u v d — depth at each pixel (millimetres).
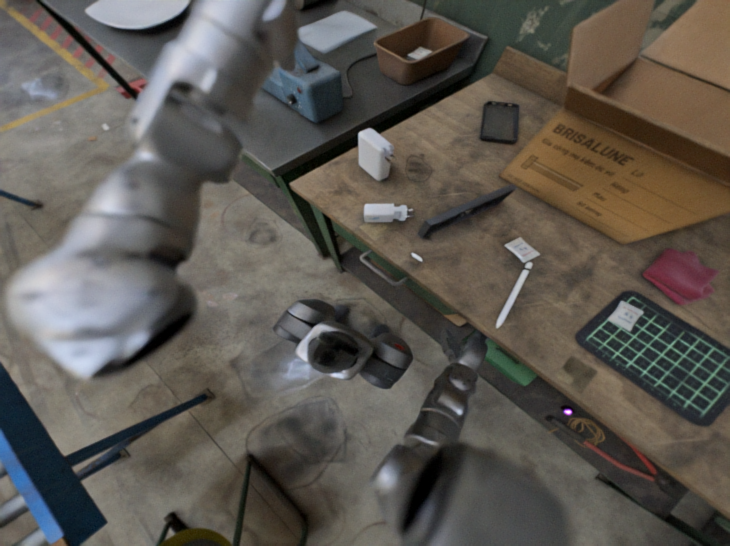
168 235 173
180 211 184
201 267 1324
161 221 172
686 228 488
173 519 961
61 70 1848
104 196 161
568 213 494
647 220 411
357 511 979
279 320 555
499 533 108
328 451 1046
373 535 955
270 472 1023
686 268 440
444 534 103
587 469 1022
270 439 1061
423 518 115
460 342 1002
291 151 555
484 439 1058
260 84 209
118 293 137
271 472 1023
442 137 567
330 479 1014
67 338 127
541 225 491
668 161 335
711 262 464
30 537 490
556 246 476
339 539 951
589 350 410
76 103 1734
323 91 506
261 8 171
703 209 353
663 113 433
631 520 967
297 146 560
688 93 398
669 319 426
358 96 612
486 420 1082
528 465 1027
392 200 512
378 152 444
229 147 211
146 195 169
